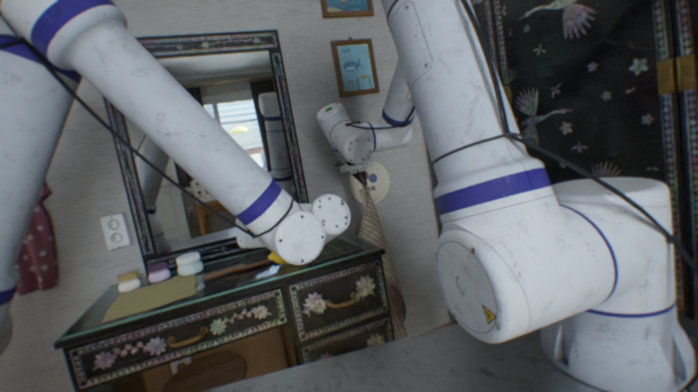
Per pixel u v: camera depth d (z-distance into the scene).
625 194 0.437
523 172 0.417
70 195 1.151
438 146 0.481
